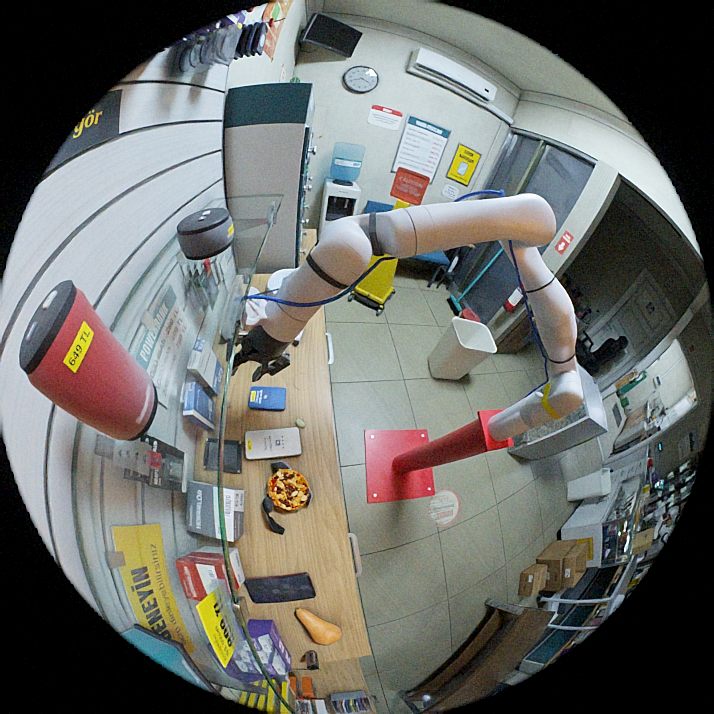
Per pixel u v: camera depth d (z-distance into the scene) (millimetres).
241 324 216
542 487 1334
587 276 1971
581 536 725
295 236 730
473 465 1399
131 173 112
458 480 1317
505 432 527
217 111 227
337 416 1437
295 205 622
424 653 441
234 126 325
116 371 87
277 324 306
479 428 615
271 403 512
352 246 224
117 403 87
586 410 846
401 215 229
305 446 485
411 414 1553
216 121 260
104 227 109
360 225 267
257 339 328
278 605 246
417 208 230
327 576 318
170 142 155
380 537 1035
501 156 1313
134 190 138
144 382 122
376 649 495
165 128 119
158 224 233
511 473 1393
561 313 268
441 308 2365
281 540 349
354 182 1666
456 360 1512
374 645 521
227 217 246
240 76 203
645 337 1036
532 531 1078
